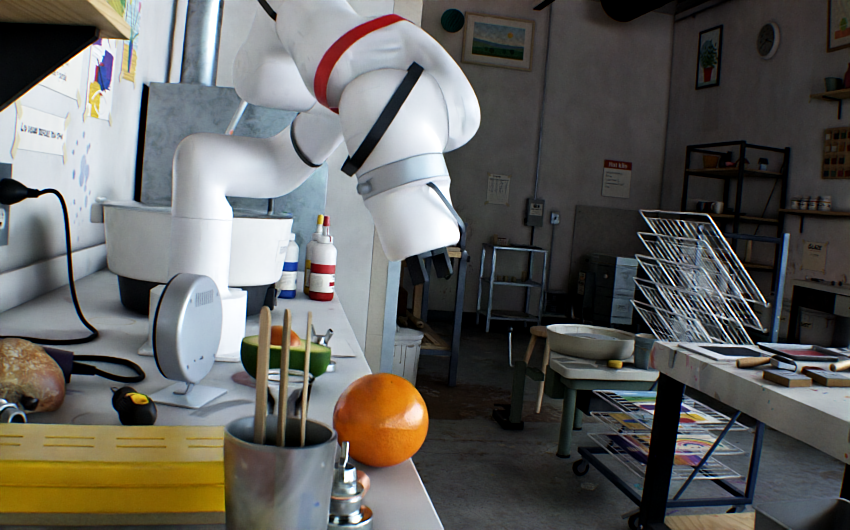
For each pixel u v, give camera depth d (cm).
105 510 46.2
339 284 326.2
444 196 66.8
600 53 769.1
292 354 85.3
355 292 327.6
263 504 40.9
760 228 611.6
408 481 61.6
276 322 131.0
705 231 333.8
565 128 770.1
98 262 177.4
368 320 329.6
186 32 253.8
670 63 782.5
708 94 705.3
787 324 521.7
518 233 771.8
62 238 150.9
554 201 775.0
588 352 383.6
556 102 766.1
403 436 61.3
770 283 592.8
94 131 169.3
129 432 52.5
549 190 773.1
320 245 161.8
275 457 40.5
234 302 100.2
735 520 240.4
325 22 72.7
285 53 82.9
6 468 43.7
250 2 309.3
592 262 726.1
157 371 89.1
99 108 171.1
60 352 78.0
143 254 120.0
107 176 186.4
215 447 51.9
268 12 78.1
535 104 762.8
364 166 66.3
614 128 778.6
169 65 261.7
